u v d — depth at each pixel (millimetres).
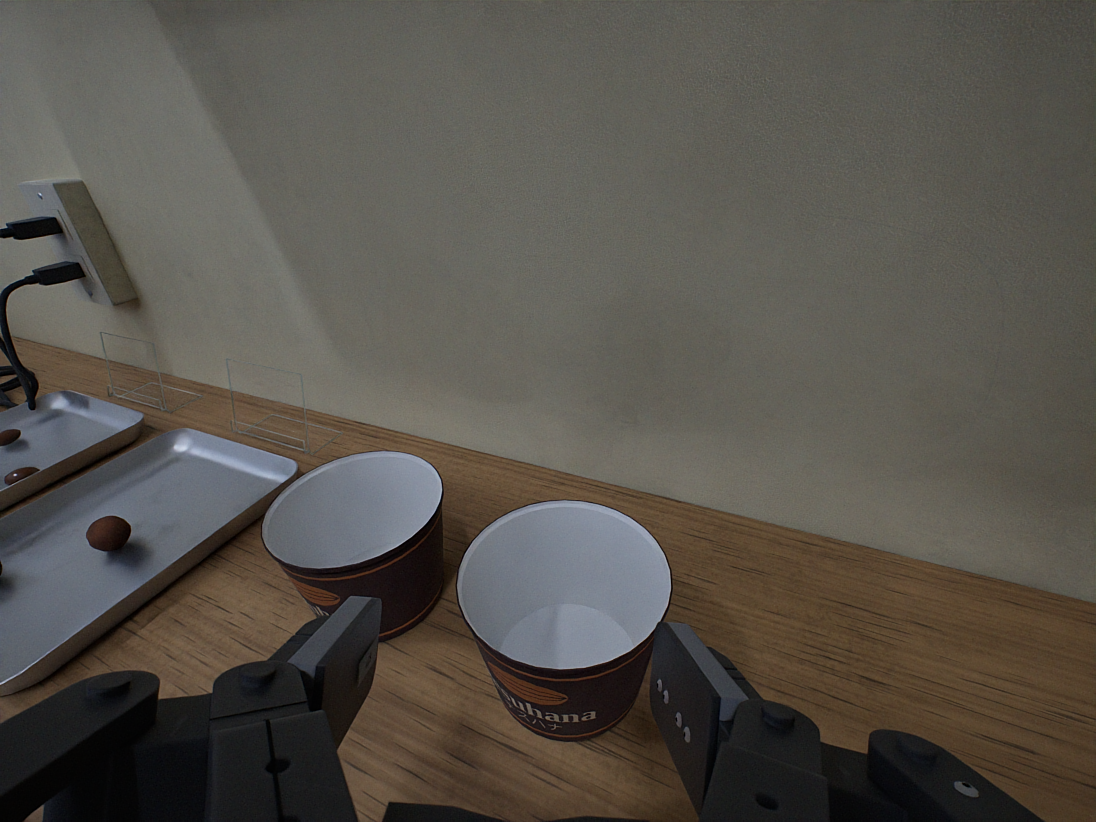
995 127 206
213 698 75
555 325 342
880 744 79
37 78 455
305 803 50
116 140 448
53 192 486
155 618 304
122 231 511
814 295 265
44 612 310
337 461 310
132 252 521
